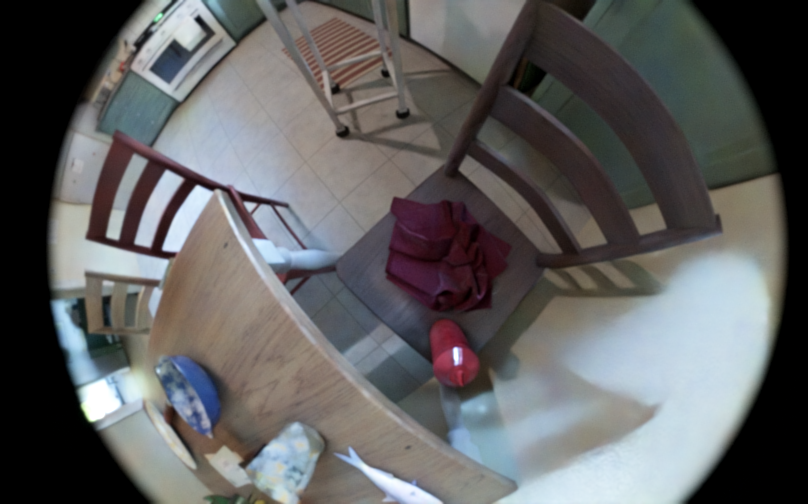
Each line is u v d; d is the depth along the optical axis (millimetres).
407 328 534
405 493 202
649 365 245
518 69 720
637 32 178
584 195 297
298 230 995
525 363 603
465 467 228
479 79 887
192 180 400
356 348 975
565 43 137
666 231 183
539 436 334
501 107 280
